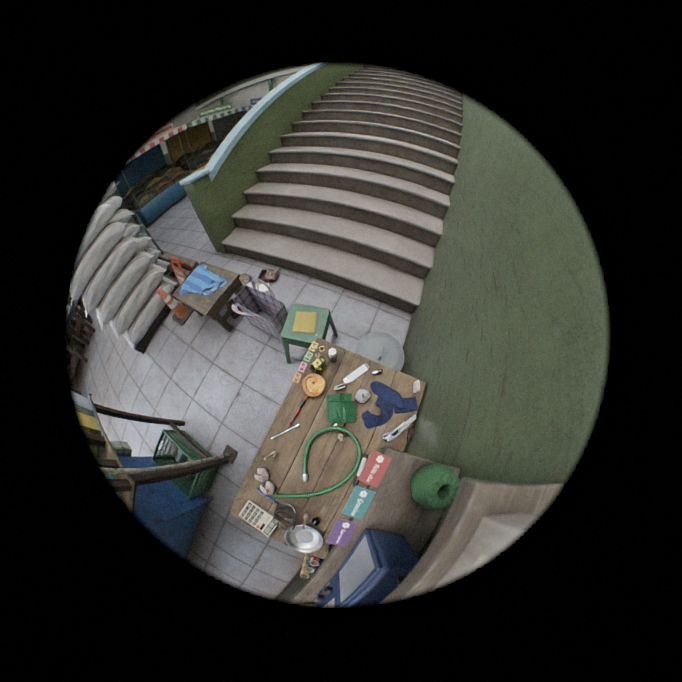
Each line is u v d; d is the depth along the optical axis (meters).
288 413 0.687
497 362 0.353
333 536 0.244
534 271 0.275
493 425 0.282
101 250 0.632
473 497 0.086
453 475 0.240
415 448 0.571
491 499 0.082
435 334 0.895
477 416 0.348
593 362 0.093
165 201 2.989
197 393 1.373
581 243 0.114
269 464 0.594
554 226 0.189
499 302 0.413
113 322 1.035
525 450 0.172
